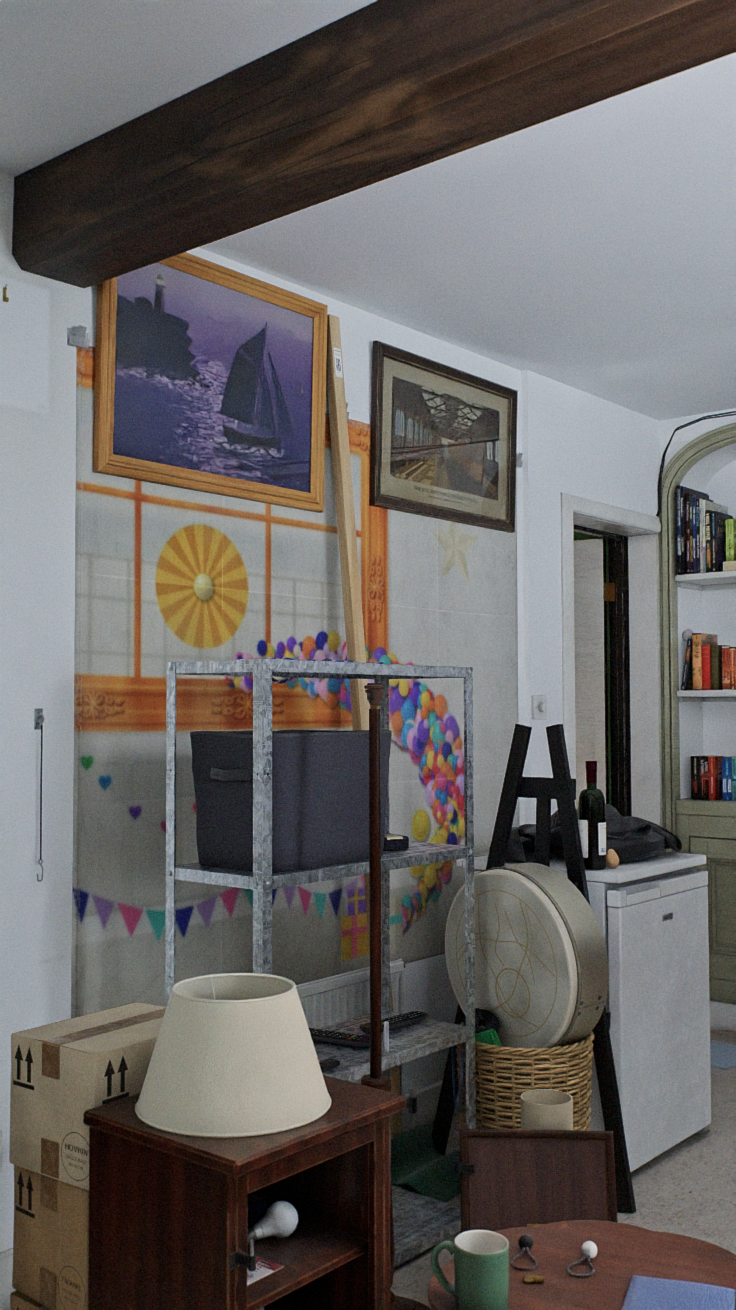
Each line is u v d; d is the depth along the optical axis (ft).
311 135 7.126
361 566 11.998
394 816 12.272
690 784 16.910
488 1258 5.745
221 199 7.845
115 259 8.895
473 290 11.575
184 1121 6.401
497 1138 8.698
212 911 10.360
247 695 10.754
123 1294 6.557
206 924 10.304
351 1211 7.137
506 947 10.307
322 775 8.813
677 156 8.777
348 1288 7.133
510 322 12.537
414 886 12.485
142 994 9.760
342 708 11.717
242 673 9.476
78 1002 9.289
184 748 10.177
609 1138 8.648
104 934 9.493
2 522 8.912
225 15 6.979
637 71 6.293
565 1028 9.835
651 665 16.654
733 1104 13.119
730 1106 13.053
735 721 16.955
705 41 6.011
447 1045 9.739
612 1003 10.825
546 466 14.545
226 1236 6.068
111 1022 7.586
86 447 9.504
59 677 9.250
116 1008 7.972
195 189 7.801
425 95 6.616
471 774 10.093
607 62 6.199
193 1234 6.221
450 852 9.849
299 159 7.274
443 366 12.935
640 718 16.735
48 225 8.747
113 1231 6.627
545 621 14.421
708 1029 12.083
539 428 14.451
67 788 9.275
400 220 9.913
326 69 7.046
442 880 12.852
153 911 9.872
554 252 10.617
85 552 9.467
